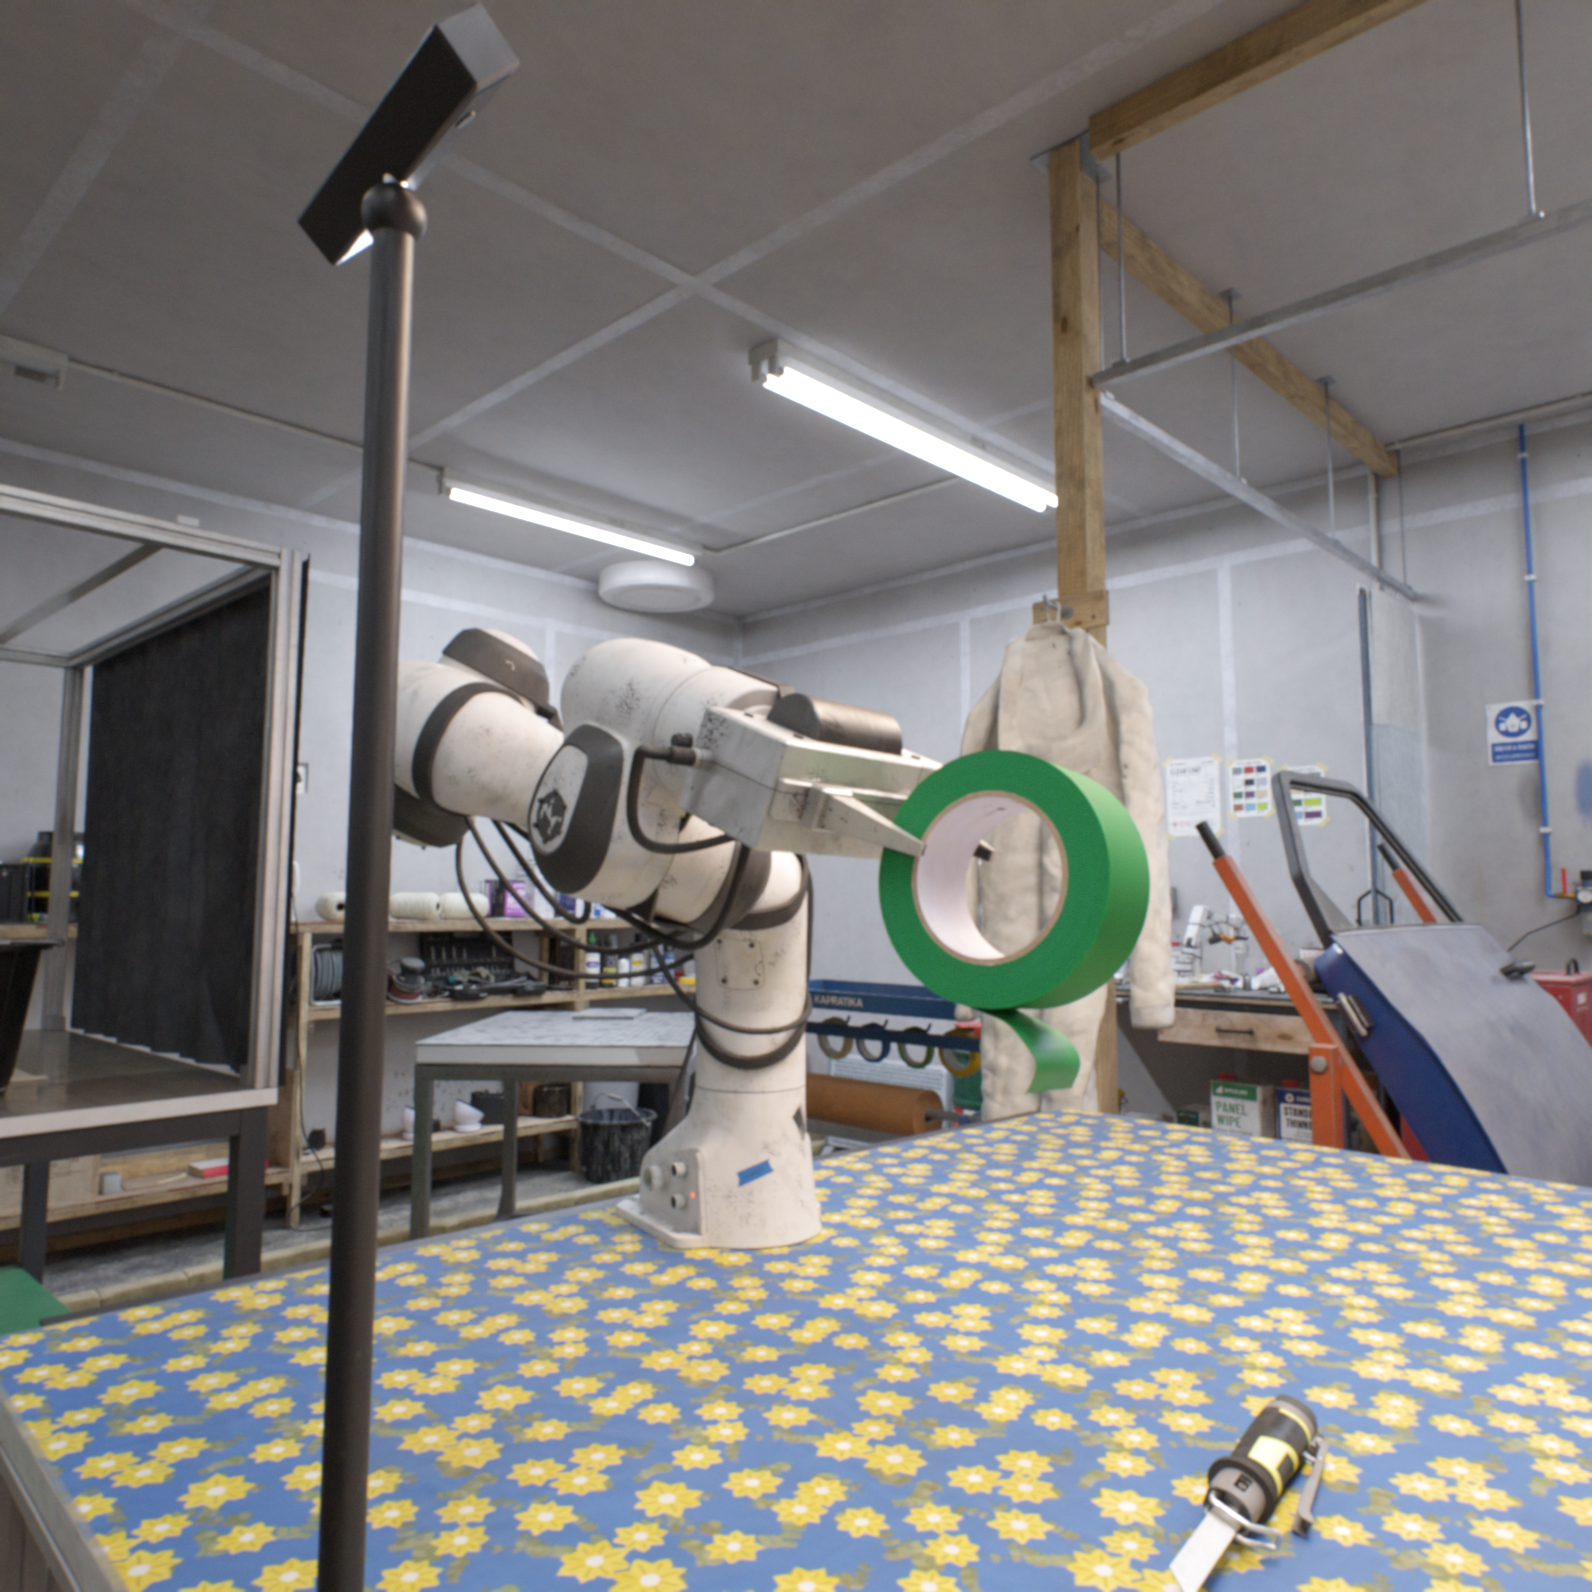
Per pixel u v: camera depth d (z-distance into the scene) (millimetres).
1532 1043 2352
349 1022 471
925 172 2435
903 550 5056
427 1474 650
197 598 2503
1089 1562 565
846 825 586
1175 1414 729
